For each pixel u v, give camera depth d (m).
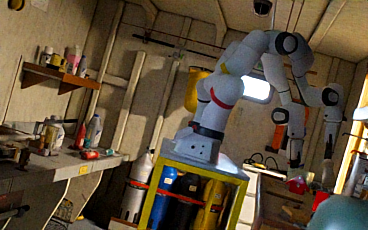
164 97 4.884
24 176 2.711
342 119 2.660
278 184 2.633
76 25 4.707
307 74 4.760
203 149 2.311
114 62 5.005
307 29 3.923
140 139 4.949
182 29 4.926
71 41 4.701
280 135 4.715
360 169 2.665
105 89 5.009
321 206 1.052
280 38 2.360
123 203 4.579
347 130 4.263
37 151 3.554
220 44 4.827
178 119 4.906
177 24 4.934
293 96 4.771
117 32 5.010
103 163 4.145
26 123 4.241
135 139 4.955
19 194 2.758
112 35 4.969
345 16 3.205
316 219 1.032
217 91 2.302
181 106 4.906
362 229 0.933
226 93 2.267
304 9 3.350
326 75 4.736
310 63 2.502
